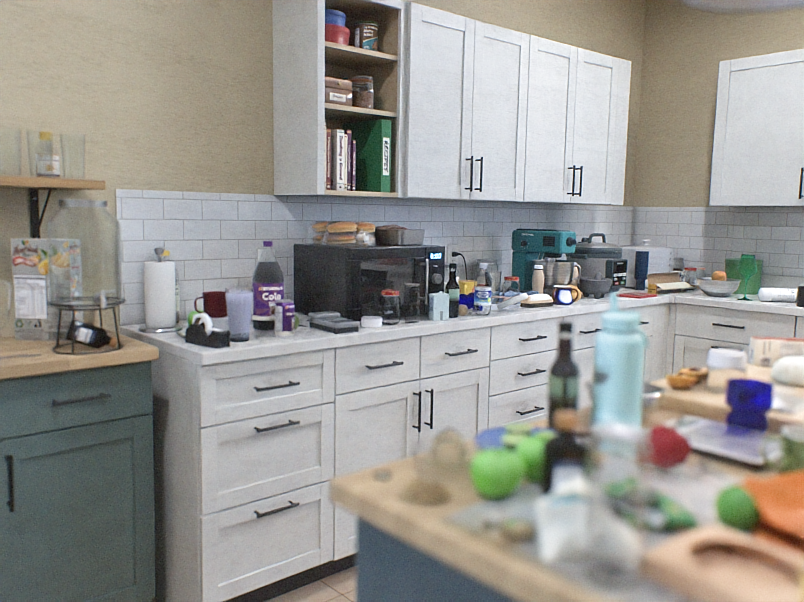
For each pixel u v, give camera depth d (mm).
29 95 2364
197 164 2761
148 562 2306
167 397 2352
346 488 1125
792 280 4084
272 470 2386
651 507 1053
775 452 1265
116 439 2198
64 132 2443
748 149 3920
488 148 3344
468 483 1148
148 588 2315
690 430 1382
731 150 3986
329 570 2696
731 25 4267
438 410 2877
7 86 2321
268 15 2898
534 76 3496
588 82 3798
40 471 2073
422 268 2921
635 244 4805
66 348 2191
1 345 2223
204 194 2782
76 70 2449
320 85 2720
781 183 3808
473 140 3262
